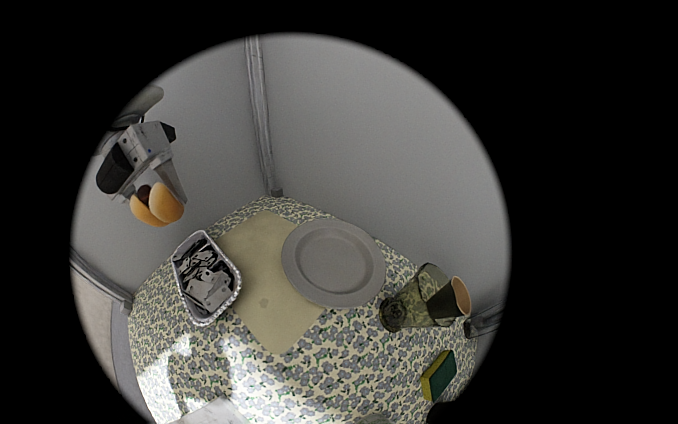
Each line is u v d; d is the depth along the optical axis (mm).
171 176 101
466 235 89
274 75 115
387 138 131
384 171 185
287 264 228
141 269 226
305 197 416
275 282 241
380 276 196
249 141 307
